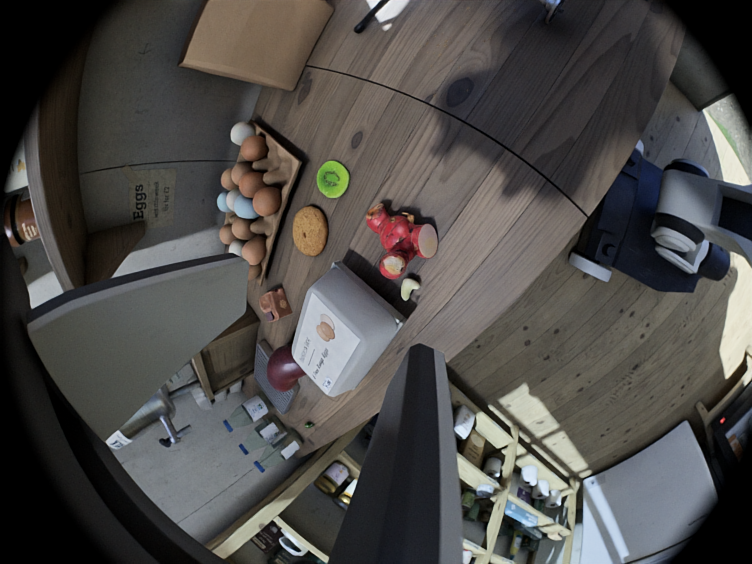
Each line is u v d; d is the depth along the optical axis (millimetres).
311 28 183
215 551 202
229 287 55
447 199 201
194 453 534
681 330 481
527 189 161
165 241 341
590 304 786
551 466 1035
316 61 221
